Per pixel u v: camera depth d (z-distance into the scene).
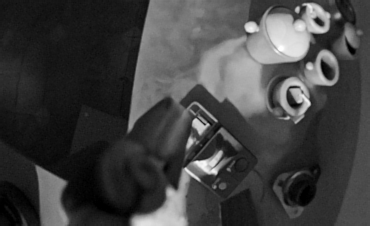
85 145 1.033
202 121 0.243
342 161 0.282
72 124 1.033
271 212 0.262
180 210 0.244
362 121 0.287
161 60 0.237
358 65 0.286
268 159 0.258
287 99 0.237
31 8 0.956
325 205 0.280
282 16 0.171
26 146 0.986
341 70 0.277
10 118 0.962
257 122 0.255
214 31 0.245
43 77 0.998
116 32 1.056
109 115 1.049
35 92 0.992
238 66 0.250
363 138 0.279
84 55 1.034
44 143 1.007
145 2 1.073
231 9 0.248
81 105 1.039
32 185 0.283
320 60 0.246
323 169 0.275
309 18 0.224
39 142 1.001
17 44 0.954
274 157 0.260
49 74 1.006
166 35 0.237
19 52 0.960
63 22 1.004
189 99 0.243
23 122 0.981
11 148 0.277
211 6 0.244
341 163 0.282
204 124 0.243
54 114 1.015
